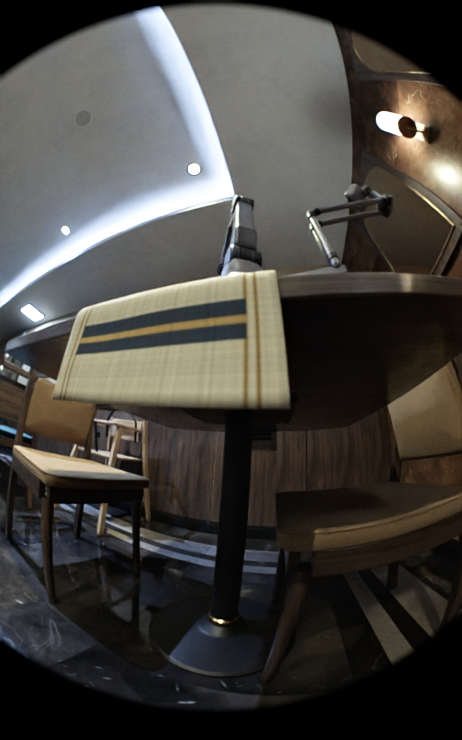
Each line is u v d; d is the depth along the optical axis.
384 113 0.292
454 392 0.272
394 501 0.258
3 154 0.706
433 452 0.329
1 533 0.378
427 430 0.362
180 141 1.126
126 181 1.435
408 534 0.171
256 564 0.715
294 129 0.831
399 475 0.478
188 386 0.148
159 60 0.413
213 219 1.635
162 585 0.492
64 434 0.806
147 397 0.152
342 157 0.927
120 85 0.566
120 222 1.856
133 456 1.573
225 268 0.508
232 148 1.041
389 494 0.311
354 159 0.885
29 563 0.317
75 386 0.180
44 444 1.908
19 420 0.613
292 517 0.309
